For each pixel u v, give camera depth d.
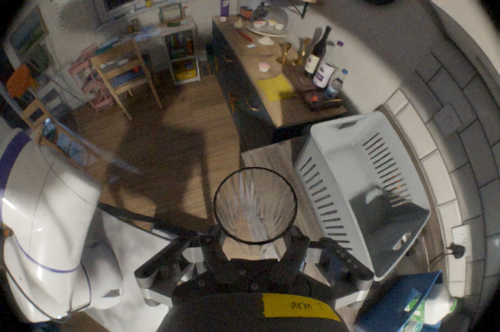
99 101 1.410
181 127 1.525
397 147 0.357
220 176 1.366
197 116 1.600
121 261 0.280
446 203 0.300
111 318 0.192
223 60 1.184
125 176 1.247
